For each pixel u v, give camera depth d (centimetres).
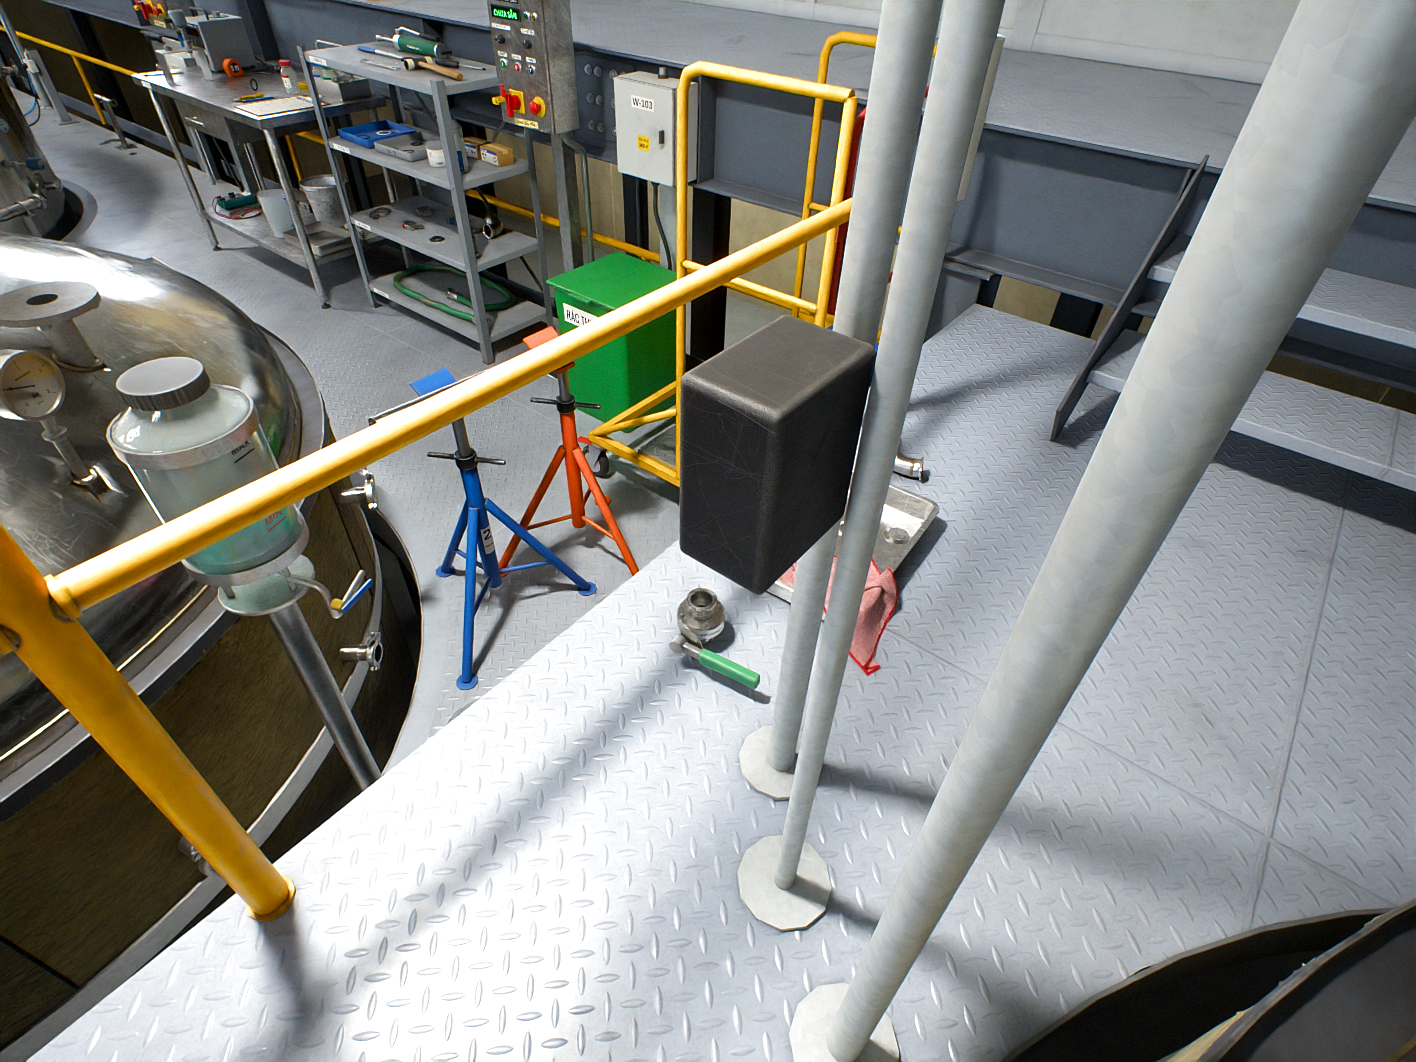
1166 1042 405.3
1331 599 136.1
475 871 95.1
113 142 564.8
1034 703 37.0
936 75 34.9
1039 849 99.4
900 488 148.9
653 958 88.1
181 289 182.2
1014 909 93.5
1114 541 29.9
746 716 113.7
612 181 1126.2
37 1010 125.6
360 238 379.1
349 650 176.4
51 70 1045.5
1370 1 18.4
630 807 102.1
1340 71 19.3
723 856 97.4
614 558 242.5
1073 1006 85.6
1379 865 99.1
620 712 113.5
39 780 110.4
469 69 285.2
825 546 77.1
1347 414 153.9
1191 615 132.1
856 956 88.9
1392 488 162.1
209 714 136.3
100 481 127.2
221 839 78.9
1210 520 152.1
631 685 117.3
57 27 1031.9
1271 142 21.0
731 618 128.4
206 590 137.3
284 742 157.9
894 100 50.0
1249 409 154.2
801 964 88.1
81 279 163.6
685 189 184.7
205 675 133.7
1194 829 102.1
